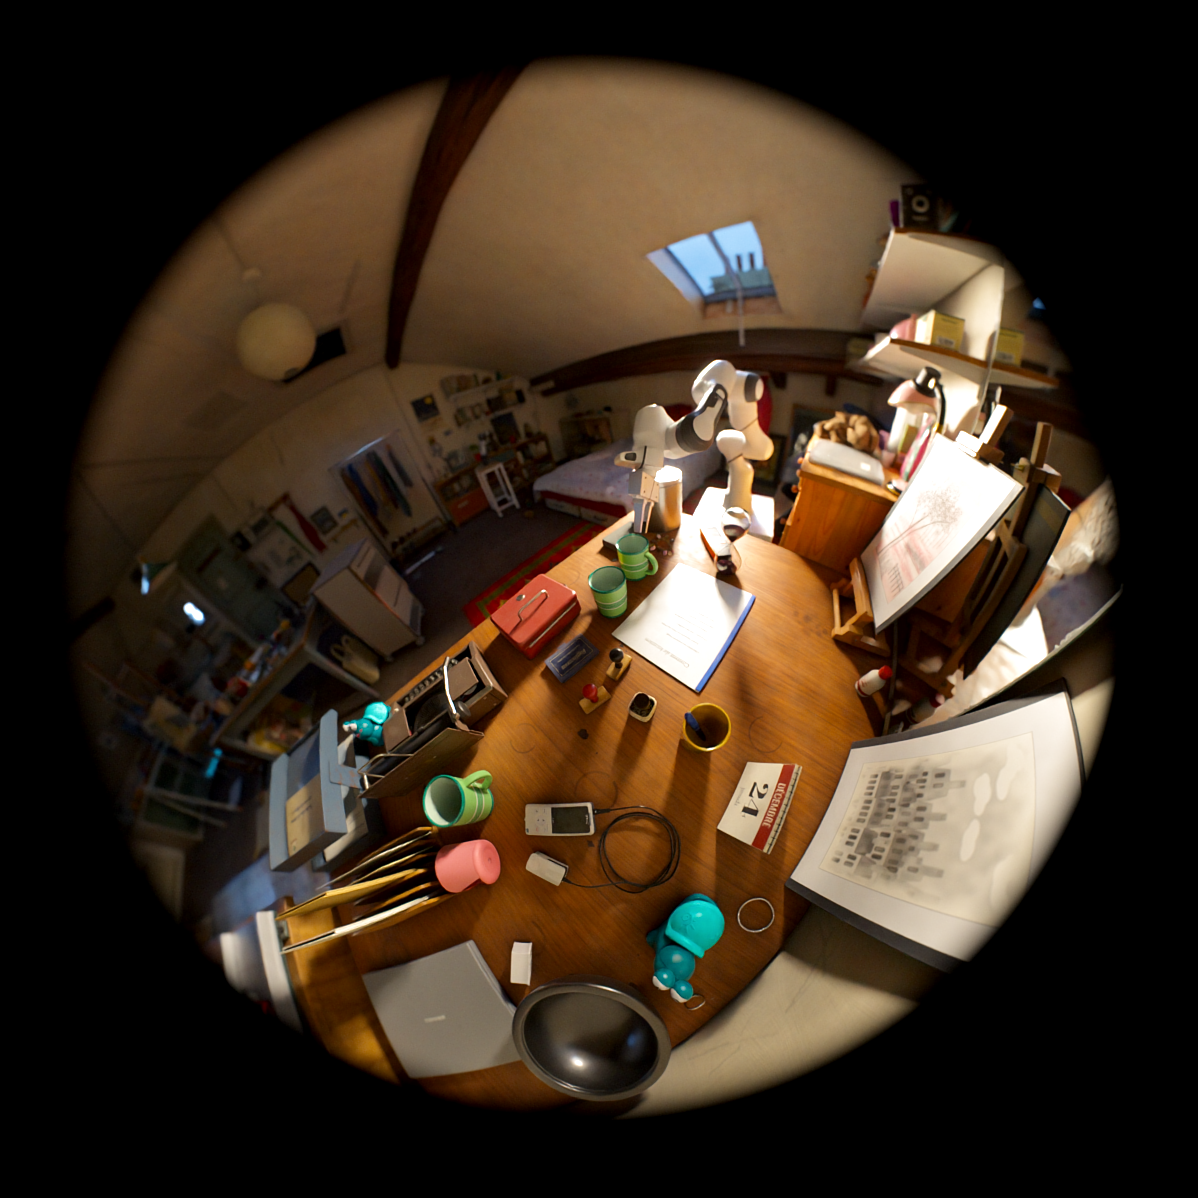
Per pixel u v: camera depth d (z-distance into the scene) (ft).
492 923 0.611
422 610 6.396
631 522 2.850
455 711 1.251
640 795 1.085
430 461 9.113
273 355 1.055
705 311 3.658
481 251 2.050
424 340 5.067
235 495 3.750
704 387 1.695
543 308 4.177
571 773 1.247
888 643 1.146
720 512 3.604
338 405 5.424
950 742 0.301
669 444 1.869
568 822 0.976
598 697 1.526
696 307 3.458
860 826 0.455
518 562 7.271
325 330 2.314
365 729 1.368
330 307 1.833
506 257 2.303
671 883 0.706
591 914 0.646
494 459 10.098
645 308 3.864
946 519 0.535
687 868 0.745
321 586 3.538
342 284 1.504
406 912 0.454
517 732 1.492
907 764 0.445
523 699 1.667
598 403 11.341
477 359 7.246
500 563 7.471
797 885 0.465
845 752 0.857
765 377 4.680
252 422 3.030
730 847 0.762
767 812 0.675
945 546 0.537
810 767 0.895
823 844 0.546
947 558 0.519
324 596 3.663
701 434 1.584
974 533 0.359
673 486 2.328
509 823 1.060
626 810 1.040
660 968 0.308
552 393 10.429
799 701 1.179
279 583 6.067
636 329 4.910
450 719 1.261
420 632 6.016
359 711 4.410
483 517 10.673
